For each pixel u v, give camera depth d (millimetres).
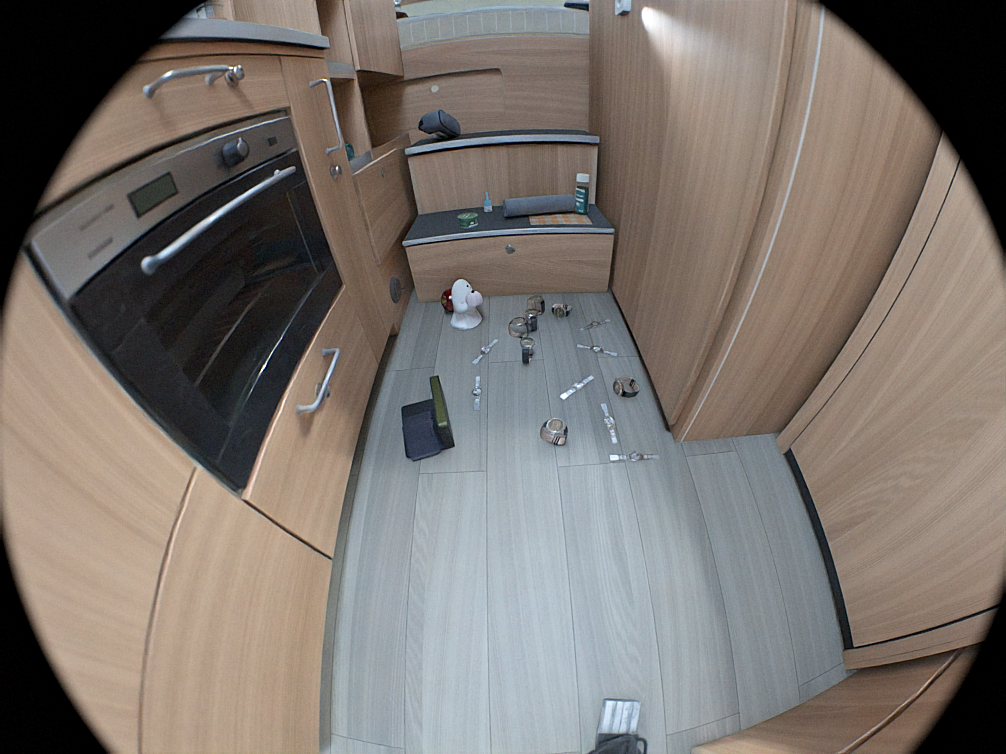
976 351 170
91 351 146
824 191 275
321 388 522
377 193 788
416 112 1015
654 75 449
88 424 139
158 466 221
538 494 712
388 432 830
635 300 894
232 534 321
